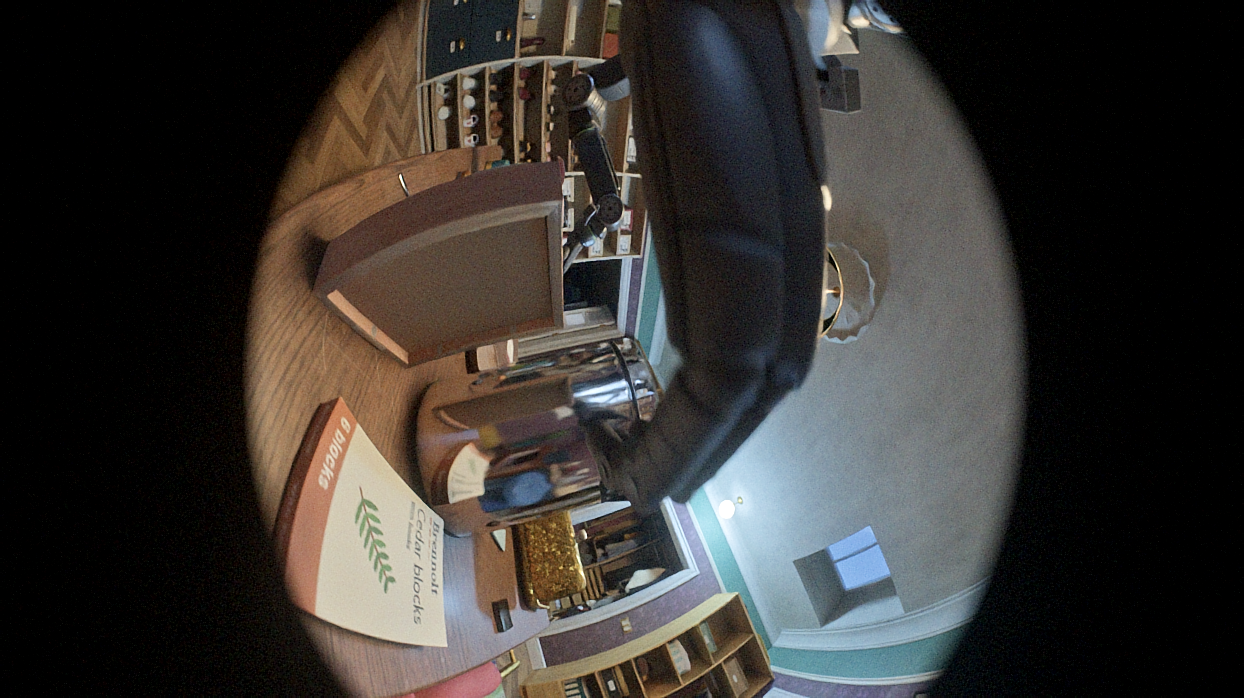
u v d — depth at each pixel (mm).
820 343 1360
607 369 234
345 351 76
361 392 92
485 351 444
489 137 1164
